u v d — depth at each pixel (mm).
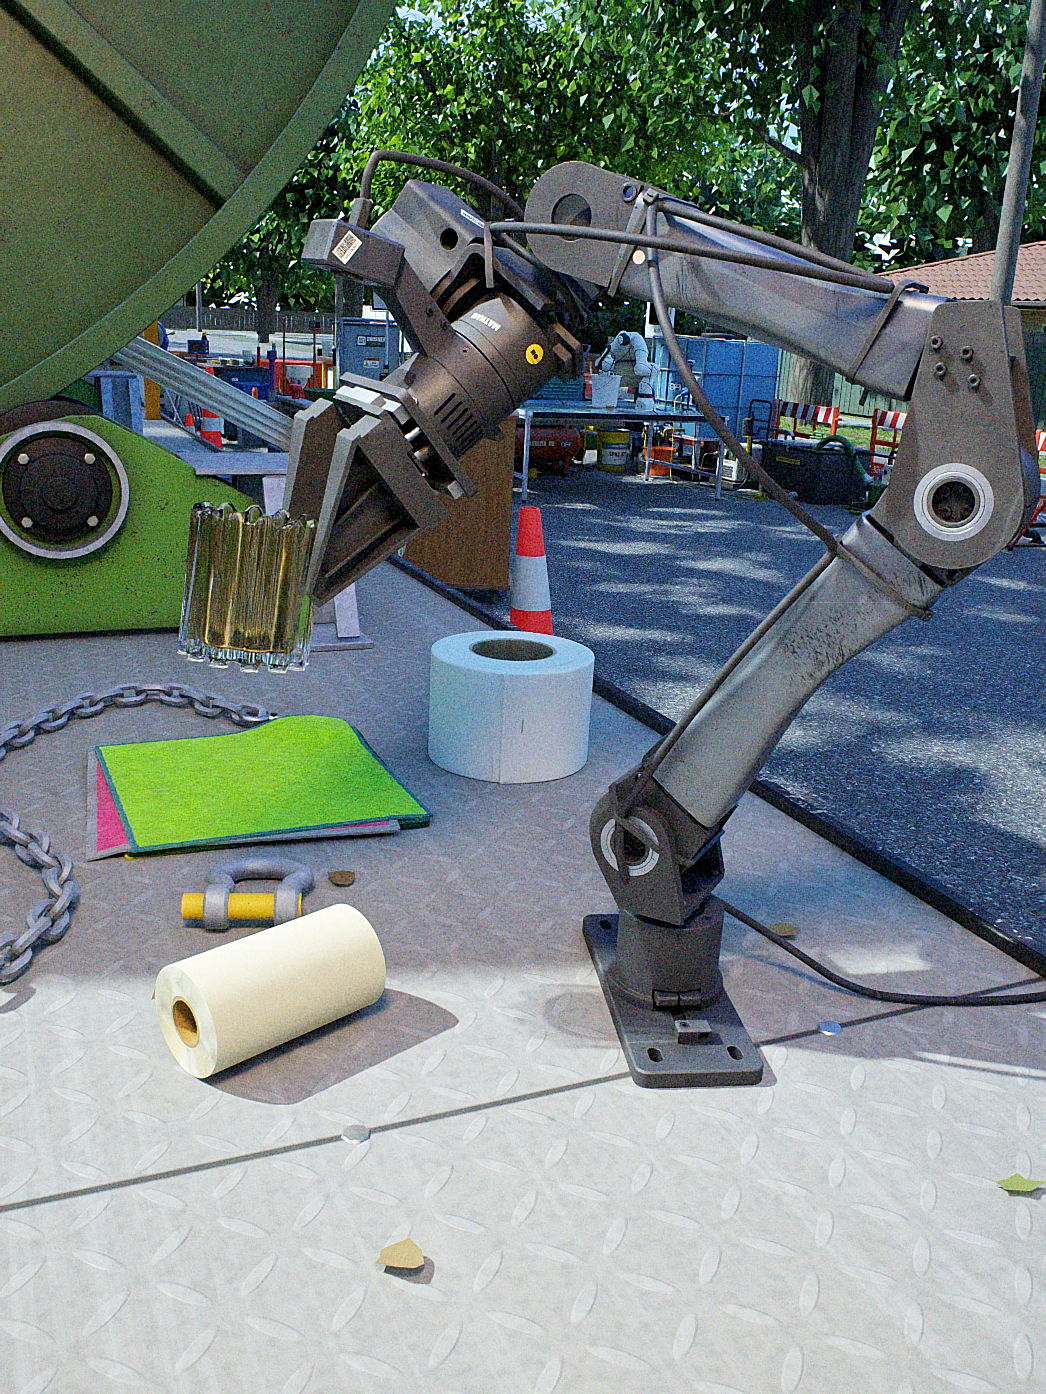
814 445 10882
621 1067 692
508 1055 698
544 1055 700
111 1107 631
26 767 1084
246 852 940
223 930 820
